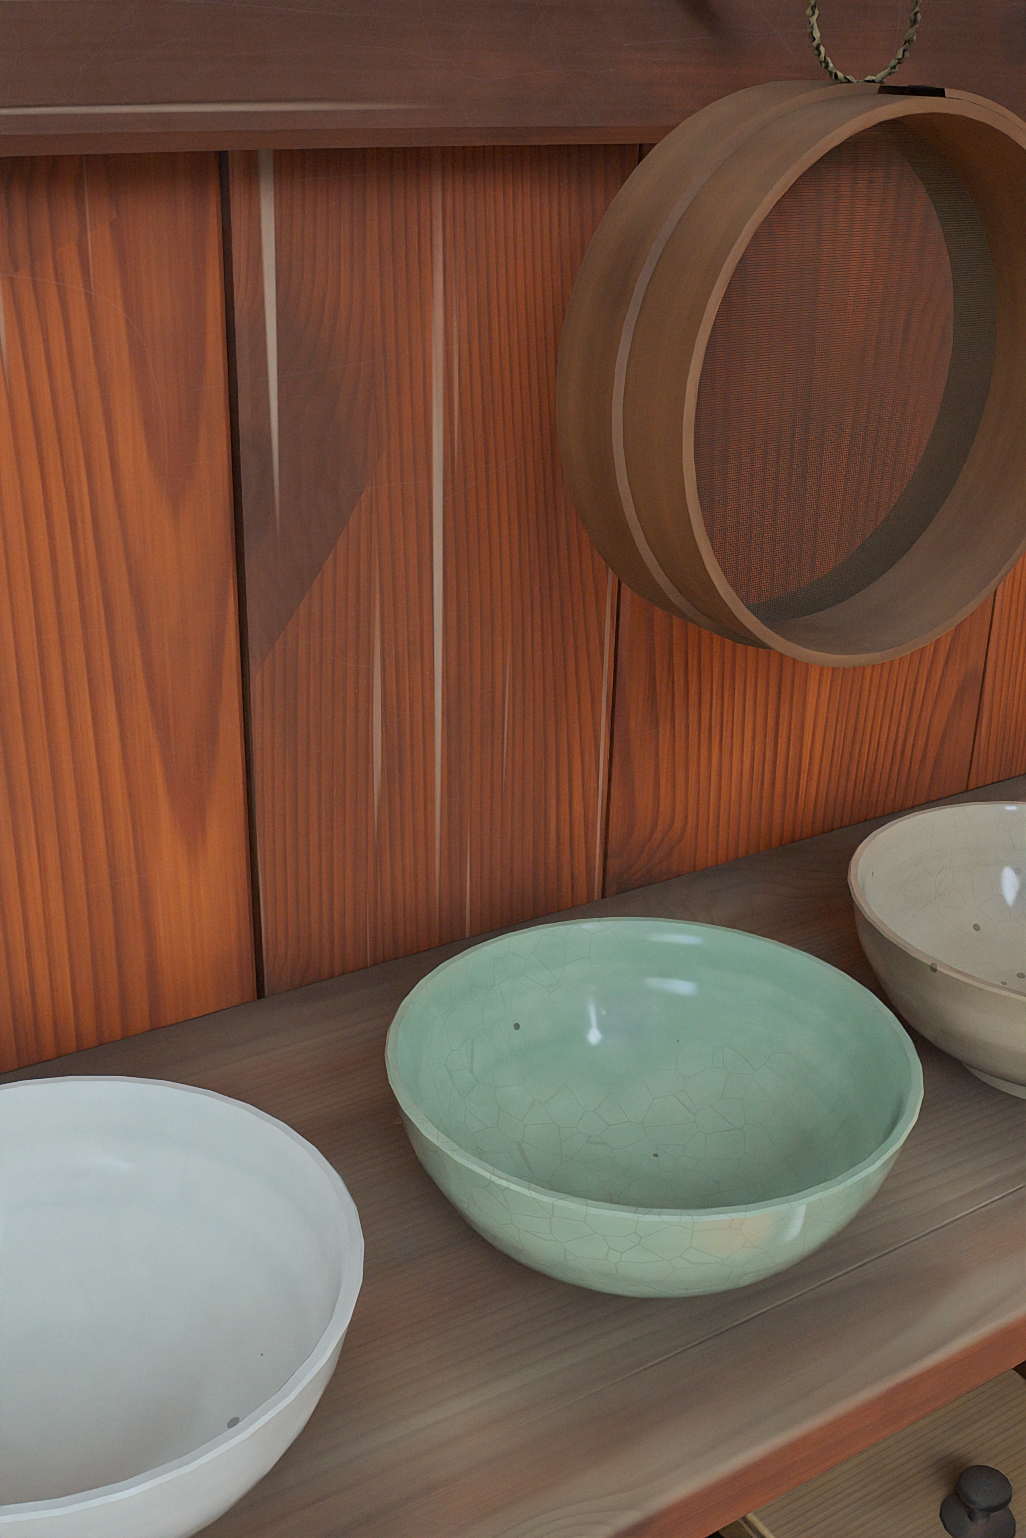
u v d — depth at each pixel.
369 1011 0.641
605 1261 0.443
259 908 0.639
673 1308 0.494
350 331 0.568
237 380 0.555
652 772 0.722
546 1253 0.450
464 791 0.668
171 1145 0.478
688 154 0.470
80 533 0.543
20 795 0.565
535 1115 0.550
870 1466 0.745
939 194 0.525
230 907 0.628
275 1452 0.377
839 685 0.767
